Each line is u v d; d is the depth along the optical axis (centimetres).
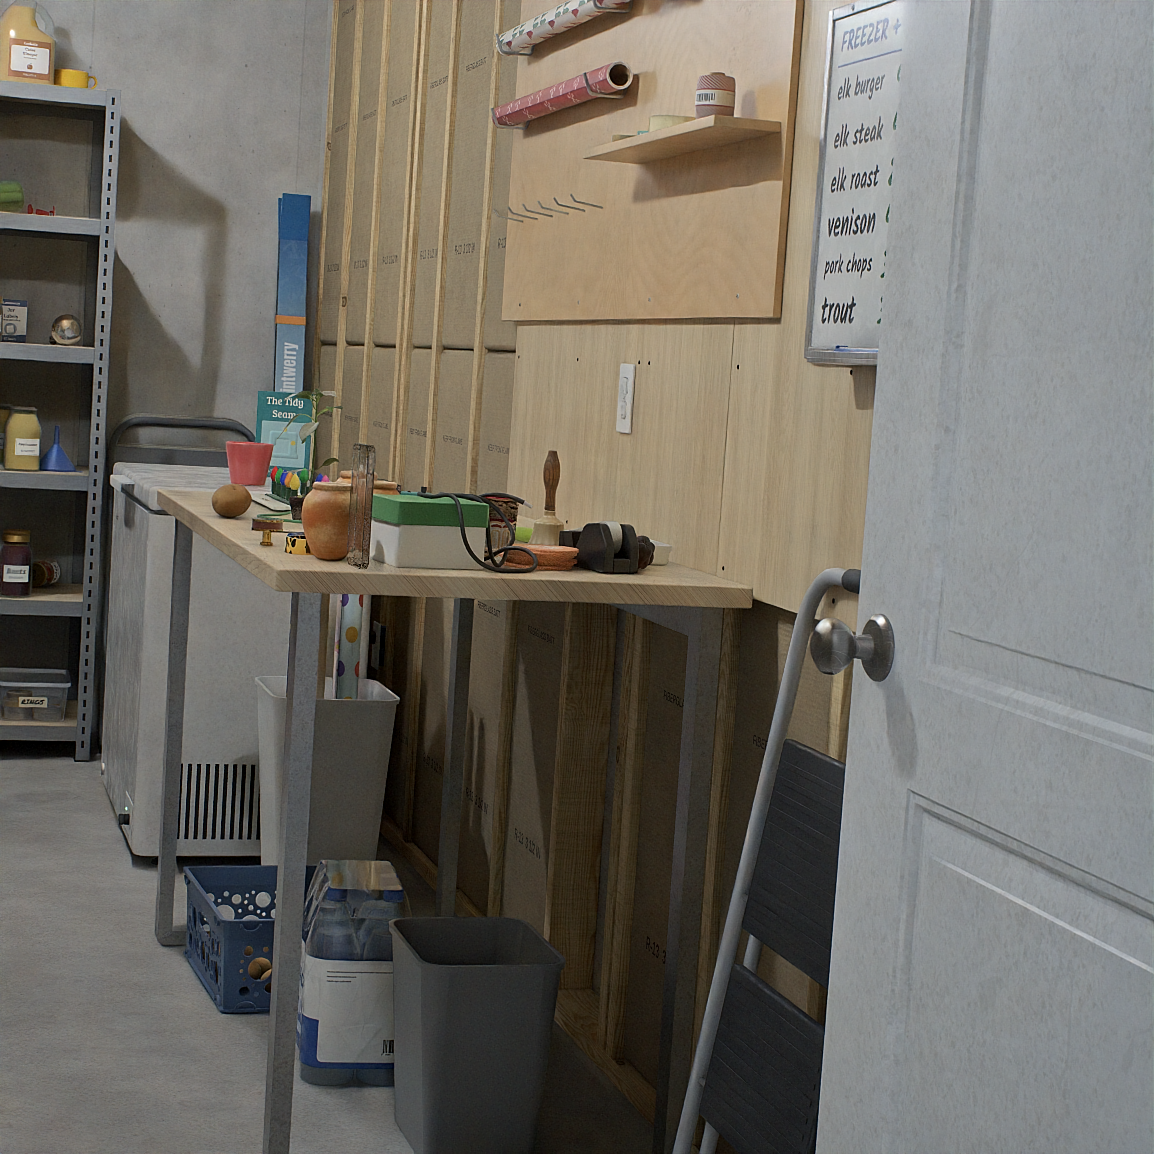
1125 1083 168.4
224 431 664.8
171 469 557.6
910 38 212.1
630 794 364.0
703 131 309.6
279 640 497.9
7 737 610.1
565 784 403.6
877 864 212.0
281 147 660.8
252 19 654.5
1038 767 182.8
